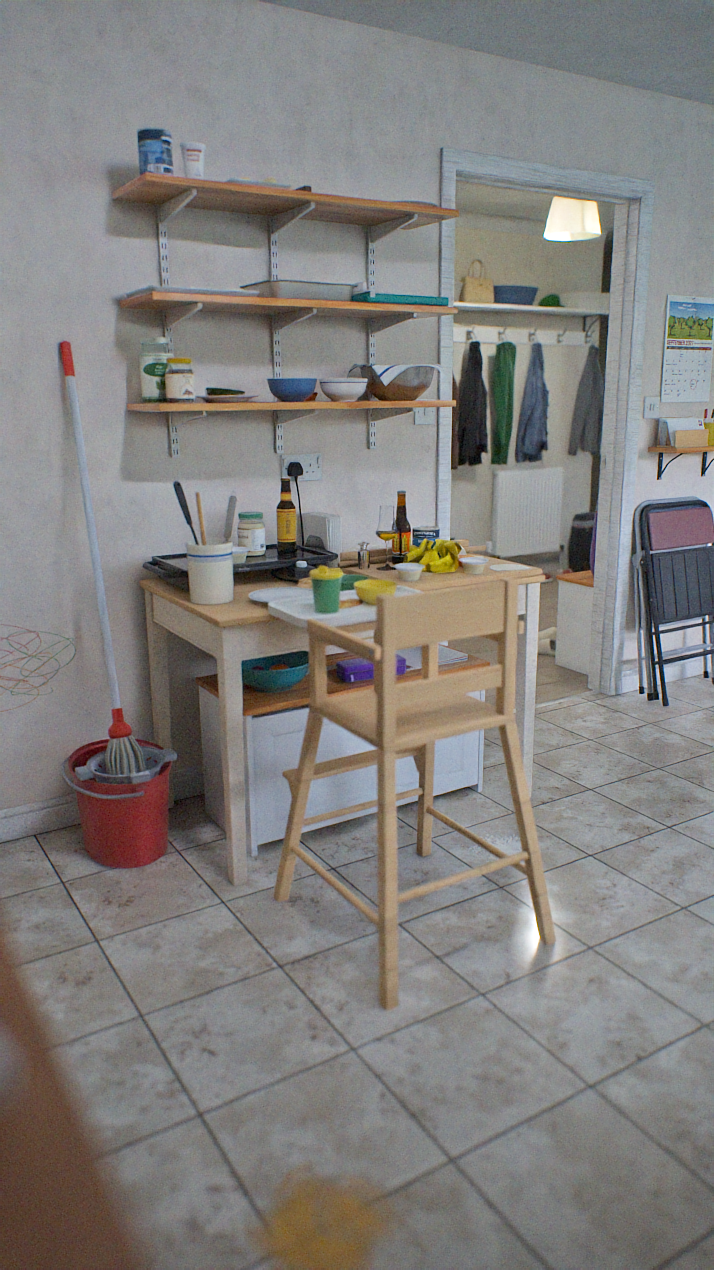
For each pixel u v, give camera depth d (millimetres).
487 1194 1528
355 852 2670
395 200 2998
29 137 2407
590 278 6470
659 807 2945
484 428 6050
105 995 2042
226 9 2598
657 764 3285
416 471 3264
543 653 4658
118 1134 1658
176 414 2710
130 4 2466
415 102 2963
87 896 2445
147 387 2575
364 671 2759
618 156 3443
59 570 2682
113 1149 1625
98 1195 446
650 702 3939
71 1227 429
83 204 2509
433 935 2259
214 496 2885
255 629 2372
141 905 2400
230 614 2357
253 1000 2021
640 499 3890
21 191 2423
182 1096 1746
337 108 2830
